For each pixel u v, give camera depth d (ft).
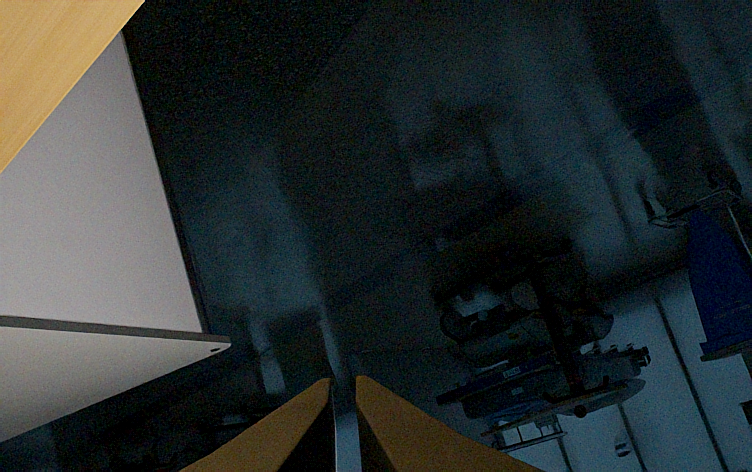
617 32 9.377
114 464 26.051
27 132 1.606
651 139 13.270
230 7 6.804
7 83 1.444
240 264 12.810
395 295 17.745
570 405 16.879
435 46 8.418
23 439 19.748
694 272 16.509
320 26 7.456
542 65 9.574
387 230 13.466
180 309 3.491
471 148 11.280
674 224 17.454
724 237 16.465
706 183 16.974
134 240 3.393
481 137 11.026
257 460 0.360
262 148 9.358
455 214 13.779
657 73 10.833
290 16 7.175
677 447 24.048
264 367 20.532
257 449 0.375
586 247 19.076
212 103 8.121
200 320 3.573
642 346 24.668
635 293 24.850
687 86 11.594
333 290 15.853
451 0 7.717
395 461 0.347
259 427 0.408
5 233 2.788
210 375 19.497
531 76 9.757
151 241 3.493
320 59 7.976
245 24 7.083
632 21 9.238
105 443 23.566
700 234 16.725
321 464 0.429
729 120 13.589
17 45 1.359
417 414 0.411
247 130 8.855
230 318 15.470
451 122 10.280
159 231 3.571
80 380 3.428
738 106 13.070
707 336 16.263
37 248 2.892
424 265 16.189
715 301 16.253
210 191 9.999
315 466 0.416
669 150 14.109
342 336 19.954
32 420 3.828
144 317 3.263
